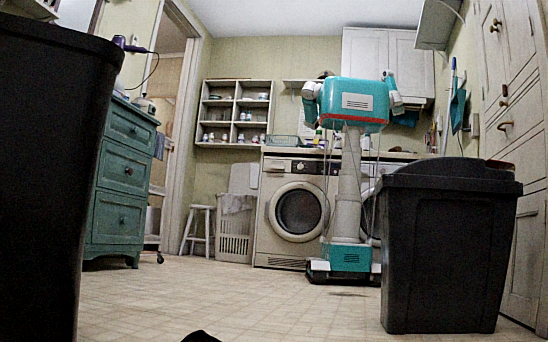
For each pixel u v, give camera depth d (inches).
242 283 82.48
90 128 20.96
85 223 21.53
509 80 55.80
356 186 100.26
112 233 75.09
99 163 69.78
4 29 16.98
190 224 145.47
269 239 125.01
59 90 19.46
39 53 18.56
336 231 99.53
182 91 149.42
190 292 63.36
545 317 37.54
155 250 155.10
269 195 126.98
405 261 43.62
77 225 20.63
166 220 143.13
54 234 19.36
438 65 127.56
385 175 45.27
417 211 44.55
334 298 70.55
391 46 139.42
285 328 44.19
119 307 44.31
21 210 18.19
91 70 20.61
